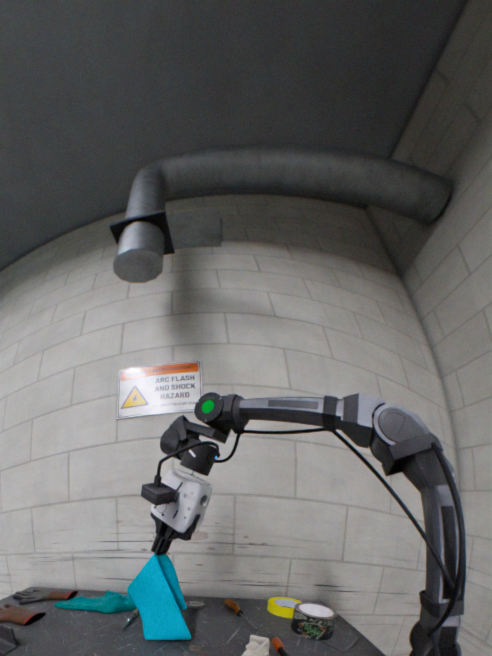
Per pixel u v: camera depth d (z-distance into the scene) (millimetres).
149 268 207
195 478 352
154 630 469
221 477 650
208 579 755
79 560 819
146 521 733
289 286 294
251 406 253
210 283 362
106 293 423
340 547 638
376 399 134
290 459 591
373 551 613
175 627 457
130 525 746
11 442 719
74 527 783
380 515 572
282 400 222
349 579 660
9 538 852
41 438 697
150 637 472
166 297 423
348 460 546
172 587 493
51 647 435
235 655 419
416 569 583
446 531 131
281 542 675
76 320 494
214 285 365
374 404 138
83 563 820
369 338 316
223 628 534
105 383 600
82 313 477
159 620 468
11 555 876
